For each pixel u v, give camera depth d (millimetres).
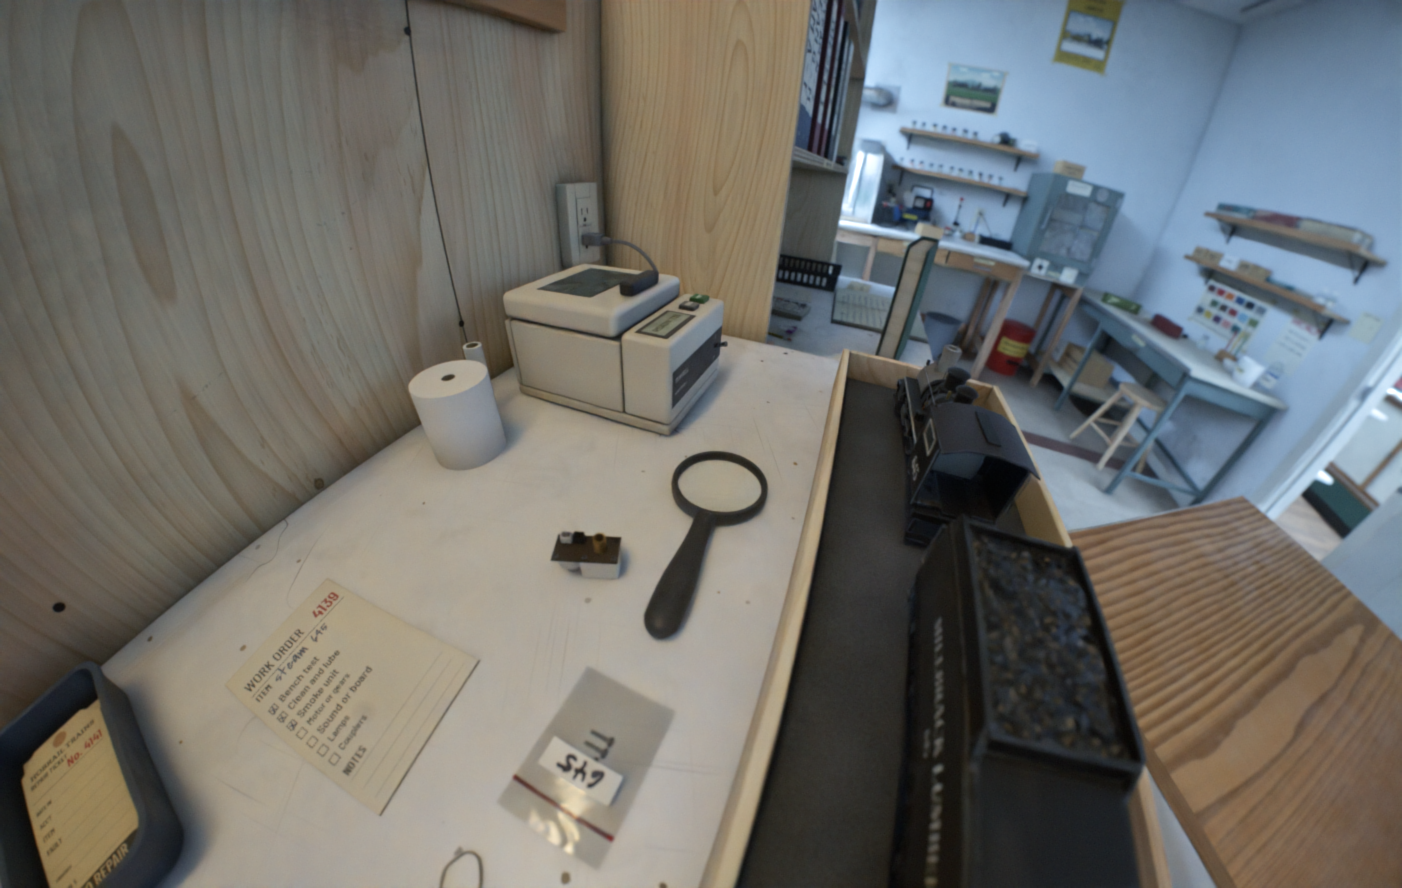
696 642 243
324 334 288
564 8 365
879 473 354
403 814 149
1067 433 2210
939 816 110
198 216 178
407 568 265
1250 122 1319
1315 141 957
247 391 240
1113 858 79
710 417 448
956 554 182
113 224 135
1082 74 1856
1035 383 2691
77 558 144
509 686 210
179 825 108
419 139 306
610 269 472
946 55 2133
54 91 84
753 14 388
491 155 385
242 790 136
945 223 2742
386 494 320
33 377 114
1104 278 2450
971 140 2265
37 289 107
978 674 126
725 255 575
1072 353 2521
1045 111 2075
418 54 271
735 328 635
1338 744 212
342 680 194
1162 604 392
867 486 339
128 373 163
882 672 211
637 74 471
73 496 141
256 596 225
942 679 150
